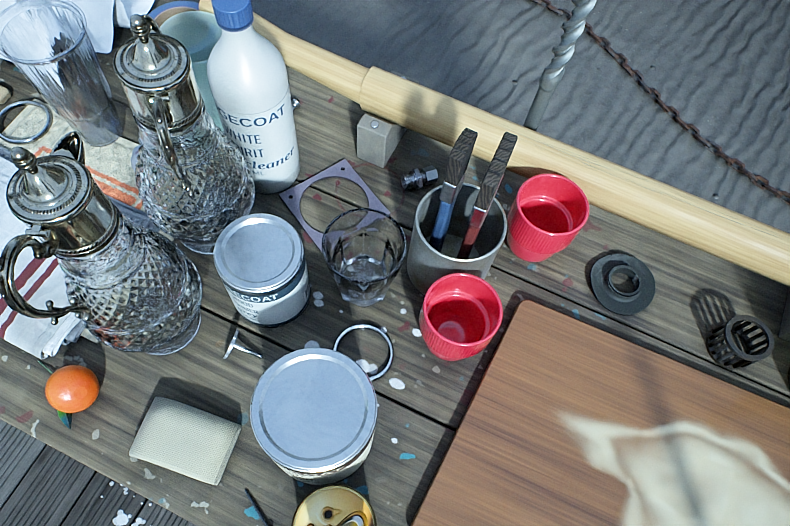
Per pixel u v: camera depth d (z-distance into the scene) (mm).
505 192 696
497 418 576
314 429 458
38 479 1307
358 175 692
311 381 473
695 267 668
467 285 567
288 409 463
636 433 576
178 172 419
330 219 671
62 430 566
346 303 631
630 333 632
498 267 660
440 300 582
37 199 370
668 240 680
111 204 421
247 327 617
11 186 378
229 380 593
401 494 557
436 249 603
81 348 599
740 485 561
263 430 453
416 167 705
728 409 589
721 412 588
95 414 574
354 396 470
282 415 461
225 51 508
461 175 491
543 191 625
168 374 593
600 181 601
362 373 474
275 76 532
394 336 619
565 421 577
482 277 604
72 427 568
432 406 592
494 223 590
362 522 462
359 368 476
